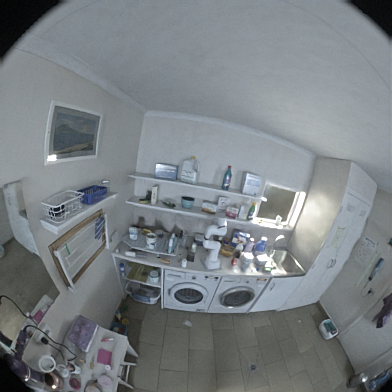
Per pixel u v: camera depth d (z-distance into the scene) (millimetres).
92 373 248
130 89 741
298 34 134
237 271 1401
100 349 437
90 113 569
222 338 1306
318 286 1625
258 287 1507
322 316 1502
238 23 170
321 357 771
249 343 1236
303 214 1791
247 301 1549
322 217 1412
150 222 1821
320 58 185
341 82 230
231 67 443
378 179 895
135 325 1239
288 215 2037
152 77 593
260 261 1493
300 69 298
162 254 1438
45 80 163
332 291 1580
